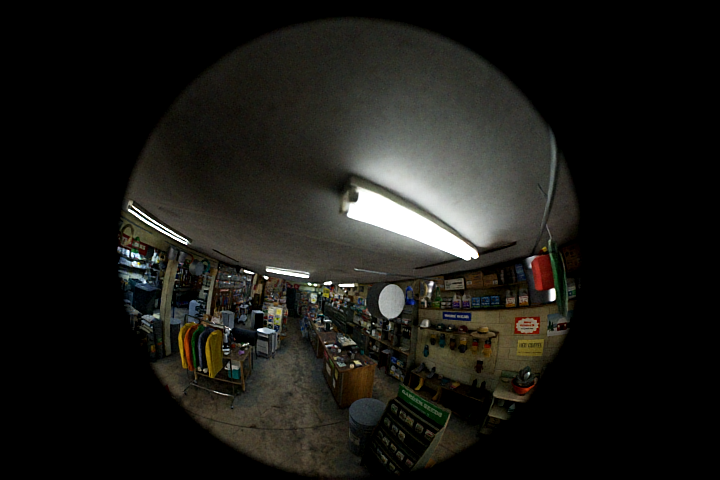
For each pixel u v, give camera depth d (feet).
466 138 0.641
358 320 16.853
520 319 2.778
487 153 0.670
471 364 4.054
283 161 1.081
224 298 12.856
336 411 4.339
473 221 1.722
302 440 2.039
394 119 0.679
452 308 6.334
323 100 0.574
